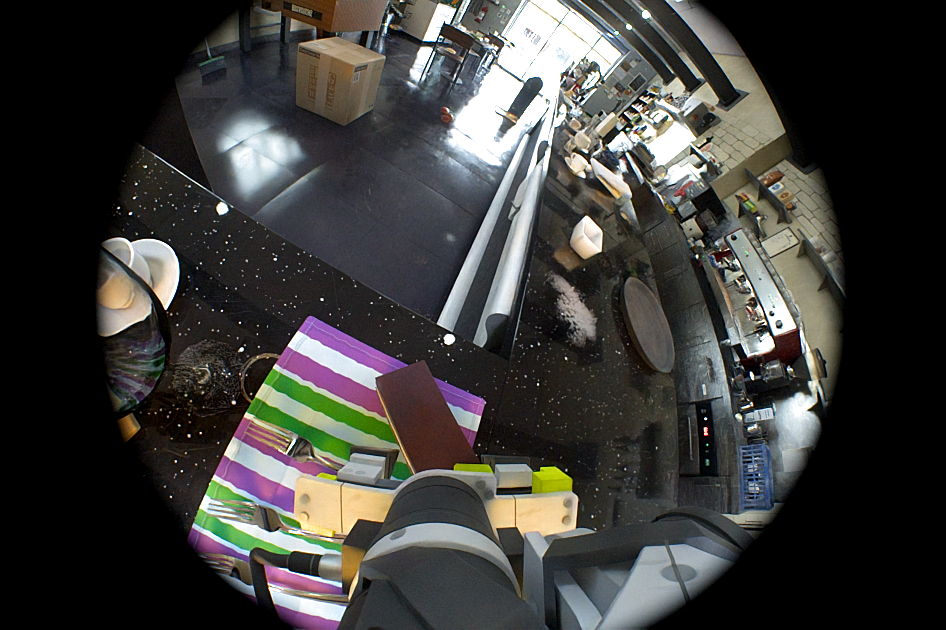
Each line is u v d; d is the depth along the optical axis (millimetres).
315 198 1259
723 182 1892
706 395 1107
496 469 140
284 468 162
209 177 951
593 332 459
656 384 518
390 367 249
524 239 540
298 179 1247
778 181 1342
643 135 3645
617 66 4316
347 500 99
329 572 56
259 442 161
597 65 2024
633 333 518
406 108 2136
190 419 135
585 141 1011
